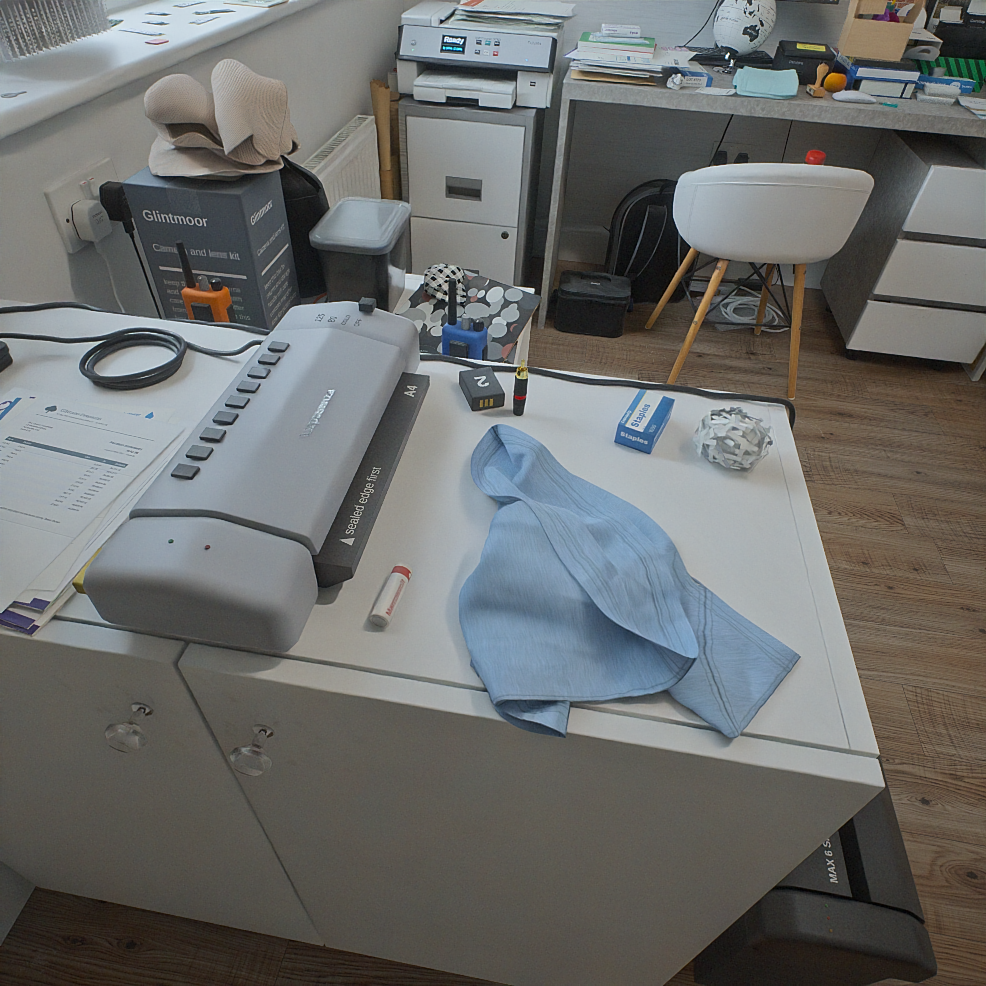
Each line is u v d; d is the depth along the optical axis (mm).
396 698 420
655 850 515
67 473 537
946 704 1330
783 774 402
